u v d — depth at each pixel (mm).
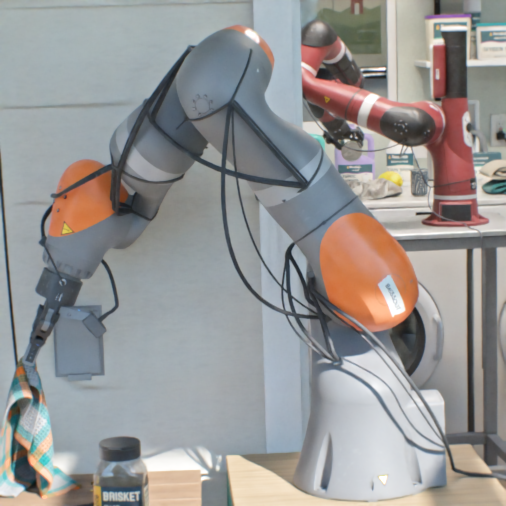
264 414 2736
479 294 4951
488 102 5601
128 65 2621
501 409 5018
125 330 2699
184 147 2378
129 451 2222
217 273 2685
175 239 2676
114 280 2679
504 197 4925
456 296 4949
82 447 2729
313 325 2487
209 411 2731
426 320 4912
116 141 2410
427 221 4476
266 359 2698
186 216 2673
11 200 2647
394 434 2417
